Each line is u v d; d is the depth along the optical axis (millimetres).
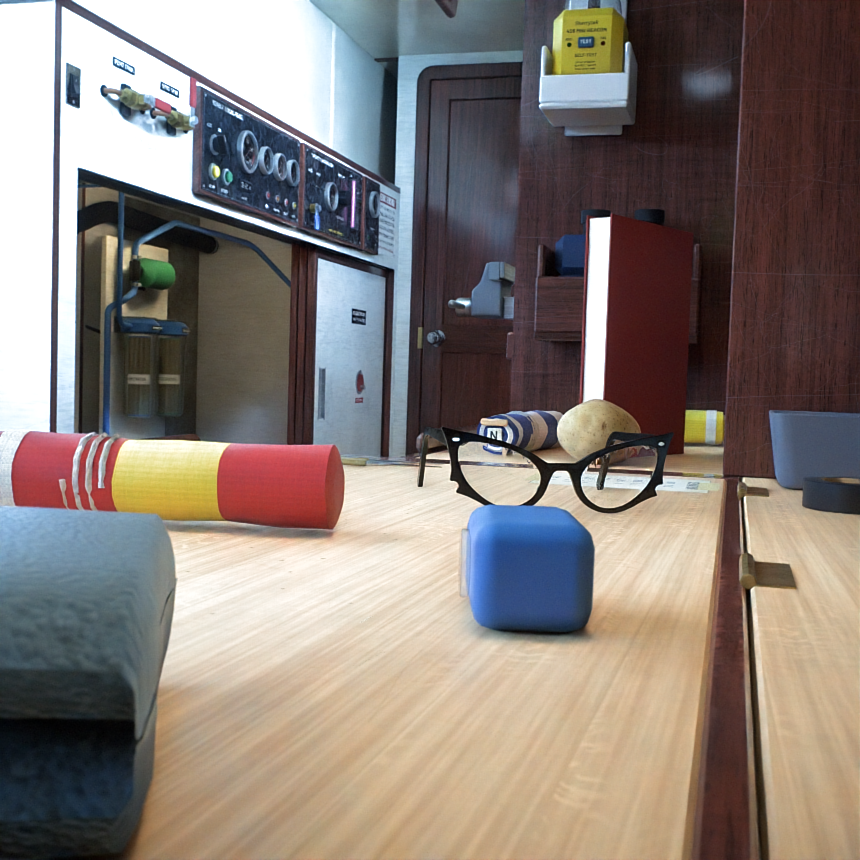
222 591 415
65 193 1855
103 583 195
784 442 866
